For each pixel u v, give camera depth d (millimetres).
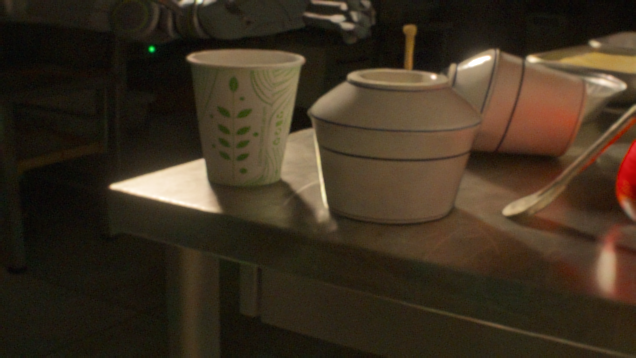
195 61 641
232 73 631
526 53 6150
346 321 776
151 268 2495
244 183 673
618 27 6157
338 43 3545
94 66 5326
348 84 599
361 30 1032
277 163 681
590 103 902
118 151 2676
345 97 588
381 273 560
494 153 796
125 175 2724
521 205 622
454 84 754
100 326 2124
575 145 837
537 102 736
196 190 661
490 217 623
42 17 1176
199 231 626
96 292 2318
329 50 3421
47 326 2107
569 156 796
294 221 602
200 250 632
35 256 2541
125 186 664
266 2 1035
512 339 698
